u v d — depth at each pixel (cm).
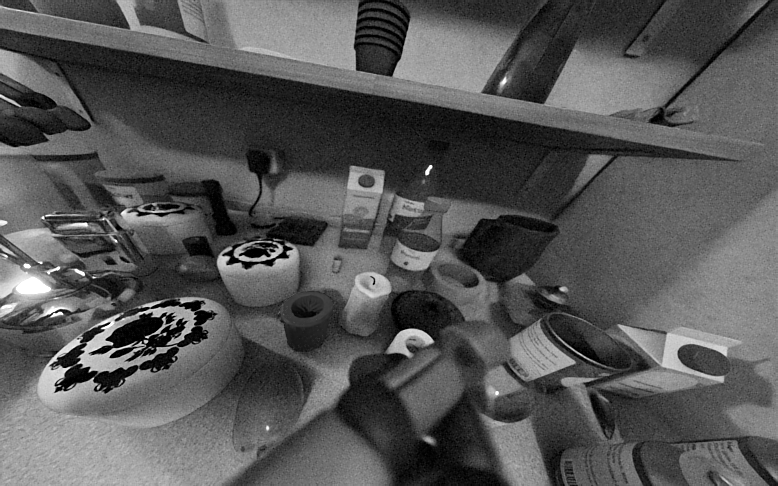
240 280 23.8
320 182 49.1
